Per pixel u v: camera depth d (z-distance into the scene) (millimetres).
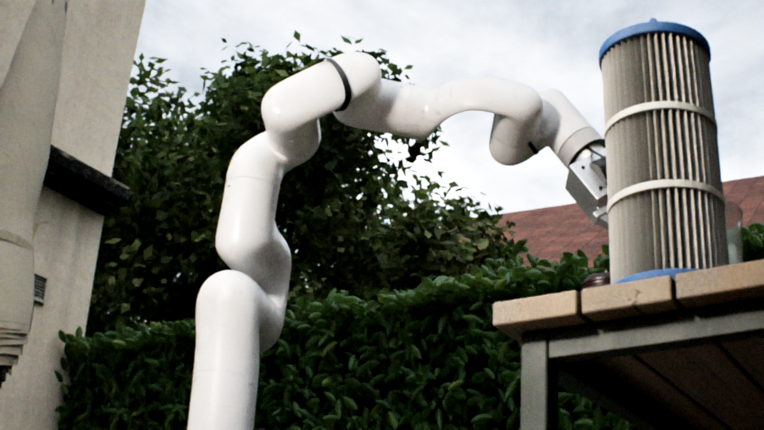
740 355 1073
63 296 5985
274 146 1576
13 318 2709
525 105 1526
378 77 1537
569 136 1563
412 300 4621
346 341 4849
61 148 6177
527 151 1593
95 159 6420
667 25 1062
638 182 1008
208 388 1390
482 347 4395
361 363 4826
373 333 4853
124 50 6820
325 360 4900
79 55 6438
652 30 1062
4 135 2905
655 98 1036
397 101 1578
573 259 4215
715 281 898
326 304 4965
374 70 1534
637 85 1047
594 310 955
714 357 1082
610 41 1094
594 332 978
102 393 5667
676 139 1016
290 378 4898
